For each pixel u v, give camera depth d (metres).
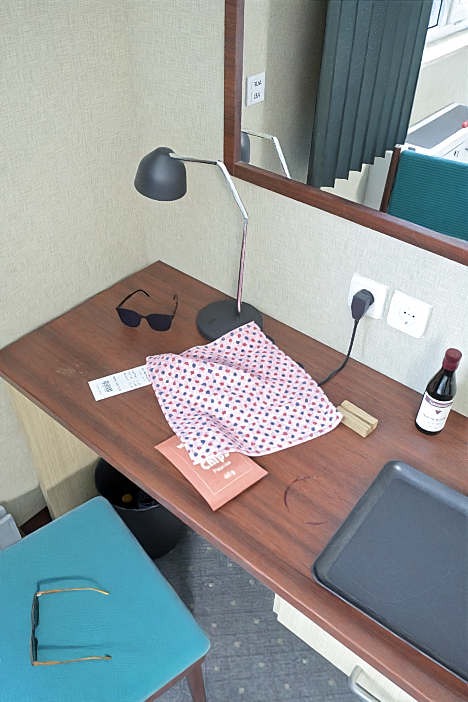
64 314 1.416
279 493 1.038
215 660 1.528
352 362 1.306
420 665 0.818
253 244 1.344
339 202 1.103
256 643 1.564
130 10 1.222
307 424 1.158
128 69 1.305
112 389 1.225
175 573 1.713
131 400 1.203
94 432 1.136
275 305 1.401
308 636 0.962
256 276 1.392
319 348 1.340
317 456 1.103
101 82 1.265
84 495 1.764
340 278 1.226
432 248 1.023
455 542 0.963
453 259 1.007
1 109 1.114
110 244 1.509
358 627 0.859
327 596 0.895
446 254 1.011
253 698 1.459
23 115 1.156
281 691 1.473
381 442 1.132
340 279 1.228
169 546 1.739
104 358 1.299
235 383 1.213
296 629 0.979
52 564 1.226
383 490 1.040
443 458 1.104
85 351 1.315
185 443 1.079
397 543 0.960
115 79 1.290
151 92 1.307
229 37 1.071
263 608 1.639
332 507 1.018
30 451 1.507
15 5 1.042
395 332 1.203
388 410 1.197
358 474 1.073
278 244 1.293
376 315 1.199
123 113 1.351
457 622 0.861
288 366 1.279
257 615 1.623
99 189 1.398
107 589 1.188
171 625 1.136
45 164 1.248
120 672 1.066
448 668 0.797
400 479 1.059
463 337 1.101
